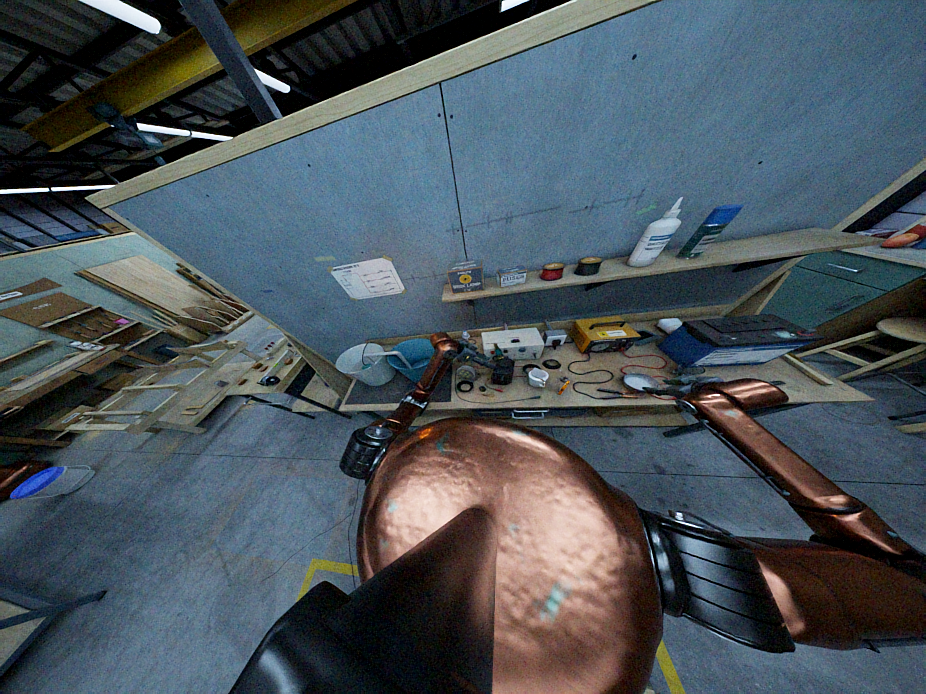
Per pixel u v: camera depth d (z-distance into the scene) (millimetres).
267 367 1562
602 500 242
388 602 53
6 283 2657
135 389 2204
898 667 696
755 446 377
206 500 1642
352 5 2387
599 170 571
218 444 2057
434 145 543
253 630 1062
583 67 431
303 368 1531
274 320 1223
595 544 214
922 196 1261
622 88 451
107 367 3288
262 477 1692
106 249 3425
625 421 1271
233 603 1154
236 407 2432
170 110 3368
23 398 2310
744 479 1110
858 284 1180
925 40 388
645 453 1286
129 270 3567
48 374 2533
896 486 986
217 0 1988
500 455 297
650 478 1192
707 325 744
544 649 174
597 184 597
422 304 1051
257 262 880
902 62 409
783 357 765
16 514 1919
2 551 1671
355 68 3237
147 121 2737
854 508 314
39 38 2099
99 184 4292
